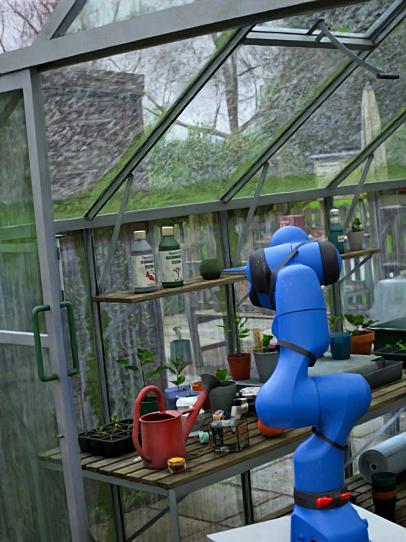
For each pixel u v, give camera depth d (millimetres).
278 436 3027
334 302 4153
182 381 3411
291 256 2333
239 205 3718
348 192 4183
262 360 3441
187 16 1898
